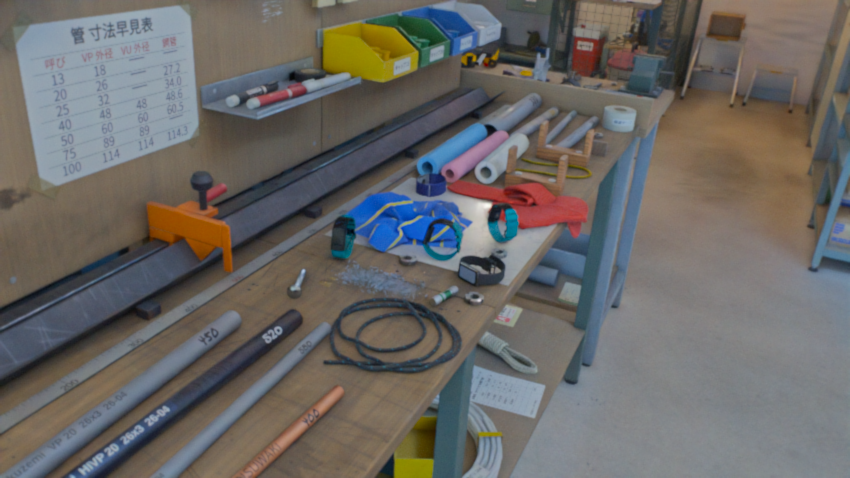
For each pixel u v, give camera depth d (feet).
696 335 8.679
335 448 2.504
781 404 7.542
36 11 2.884
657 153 15.185
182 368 2.809
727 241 11.268
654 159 14.801
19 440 2.443
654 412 7.288
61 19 2.993
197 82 3.810
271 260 3.728
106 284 3.201
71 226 3.291
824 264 10.726
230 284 3.471
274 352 2.999
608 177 6.629
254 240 3.935
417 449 5.551
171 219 3.581
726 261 10.608
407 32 5.596
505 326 7.287
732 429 7.122
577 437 6.870
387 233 3.927
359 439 2.553
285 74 4.477
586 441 6.826
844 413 7.470
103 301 3.153
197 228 3.524
